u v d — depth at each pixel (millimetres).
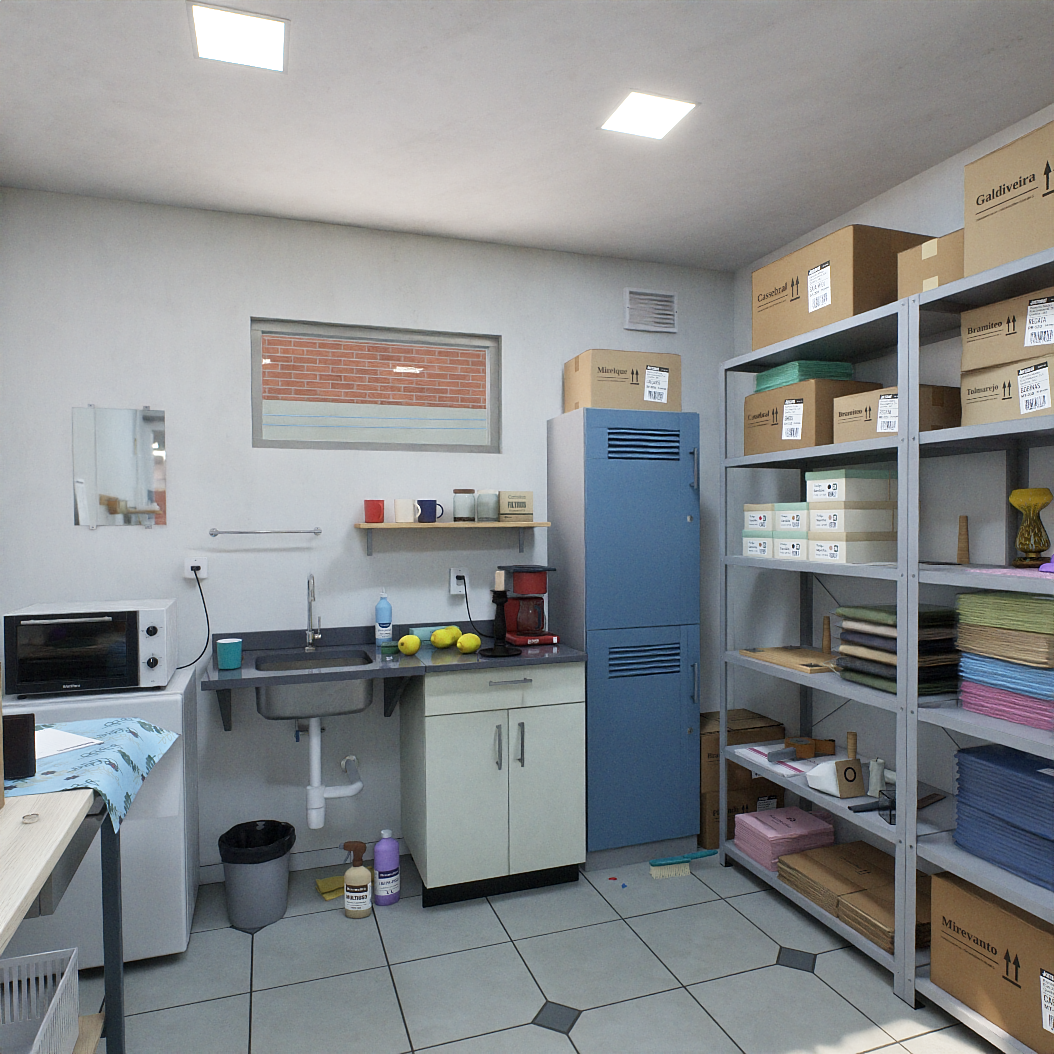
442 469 3105
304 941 2444
